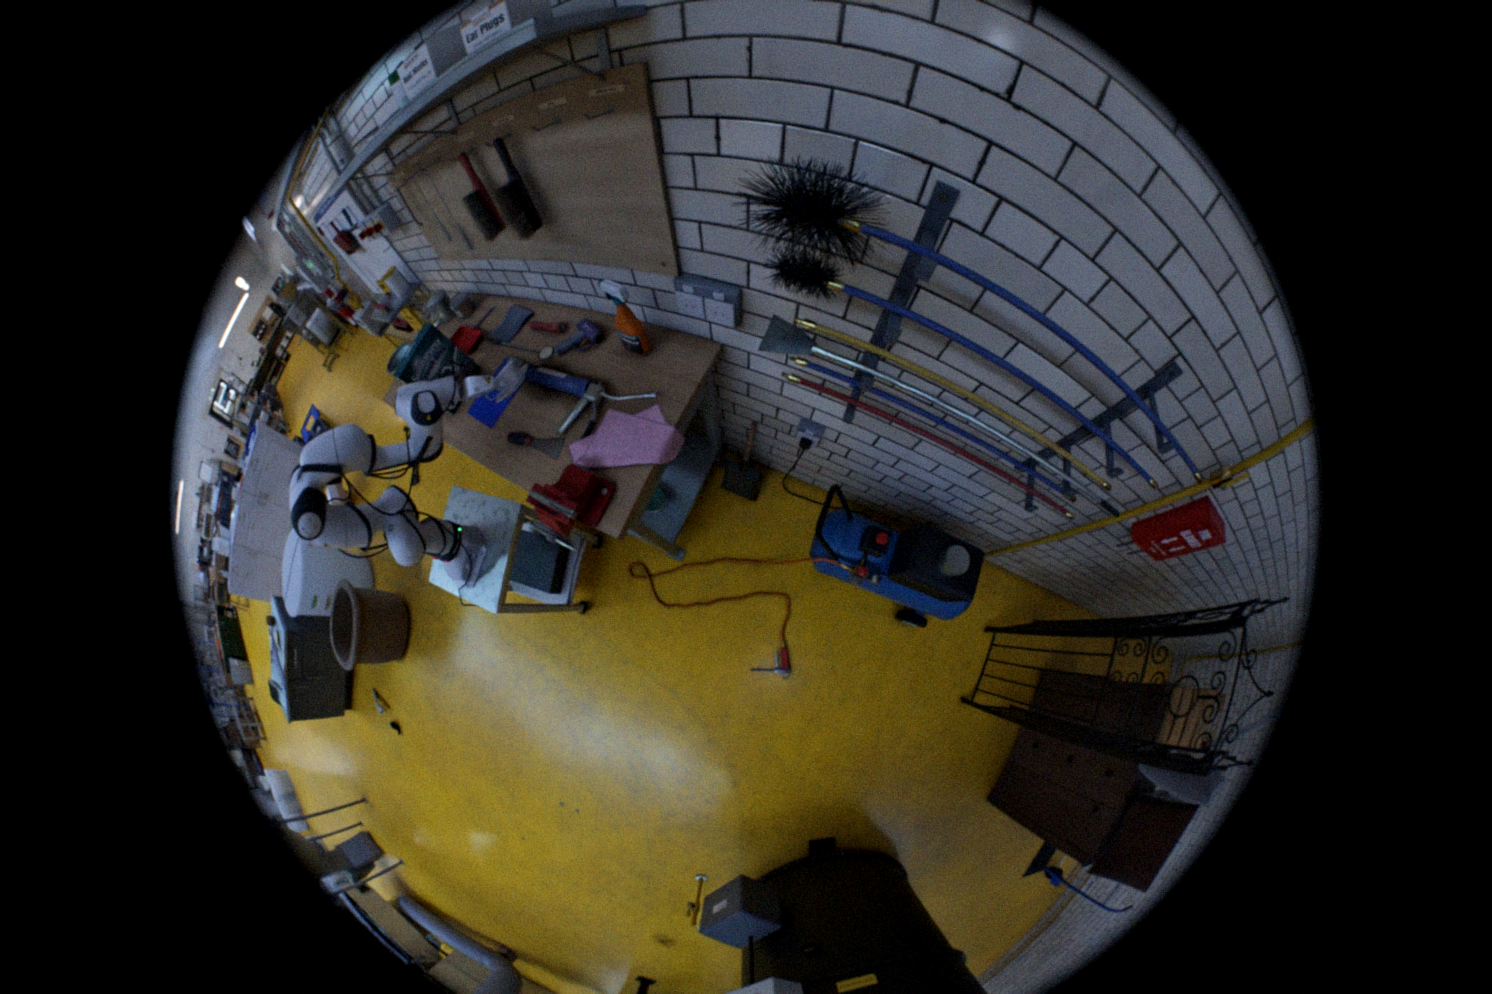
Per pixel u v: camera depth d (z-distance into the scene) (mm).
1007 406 738
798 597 1703
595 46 195
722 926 691
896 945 457
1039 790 1001
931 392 849
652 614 1676
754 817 1382
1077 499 867
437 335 764
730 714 1548
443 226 670
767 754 1490
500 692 1528
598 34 165
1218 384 213
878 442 1204
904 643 1635
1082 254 303
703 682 1591
